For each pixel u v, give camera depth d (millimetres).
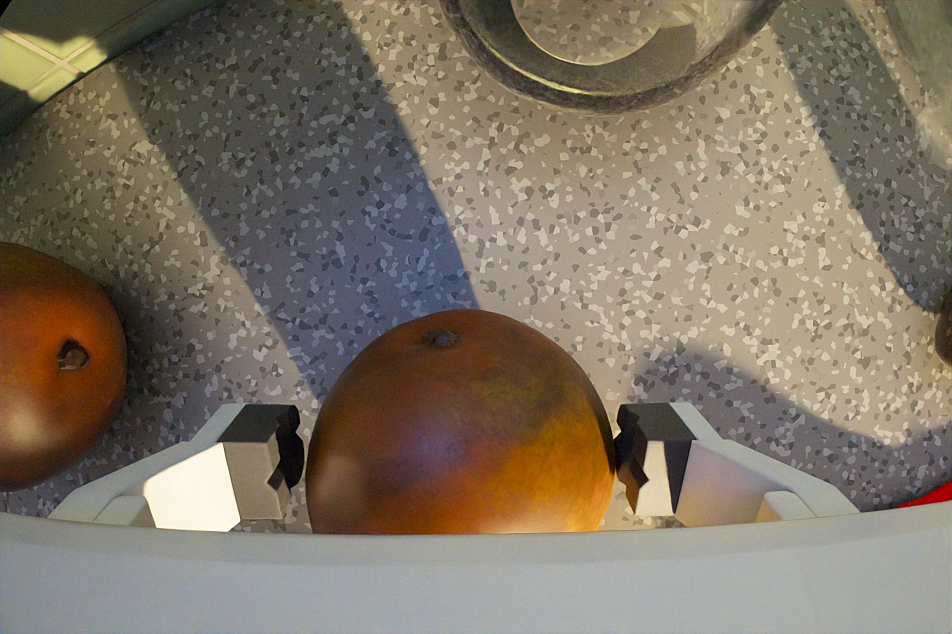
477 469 80
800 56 141
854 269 143
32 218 151
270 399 150
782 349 144
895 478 144
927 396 143
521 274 146
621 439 107
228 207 148
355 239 147
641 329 146
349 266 148
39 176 150
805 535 54
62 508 64
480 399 84
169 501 77
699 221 144
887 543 51
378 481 80
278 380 150
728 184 143
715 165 143
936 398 143
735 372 145
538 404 87
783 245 143
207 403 151
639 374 146
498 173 145
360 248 147
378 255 147
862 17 140
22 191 151
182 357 150
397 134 146
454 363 88
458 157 146
